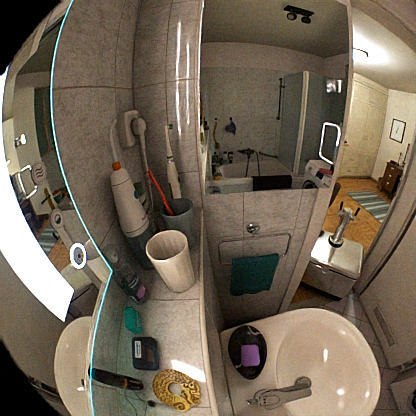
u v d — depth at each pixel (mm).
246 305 961
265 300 967
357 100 2748
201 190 504
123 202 241
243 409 257
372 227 2263
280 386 359
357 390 271
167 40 253
